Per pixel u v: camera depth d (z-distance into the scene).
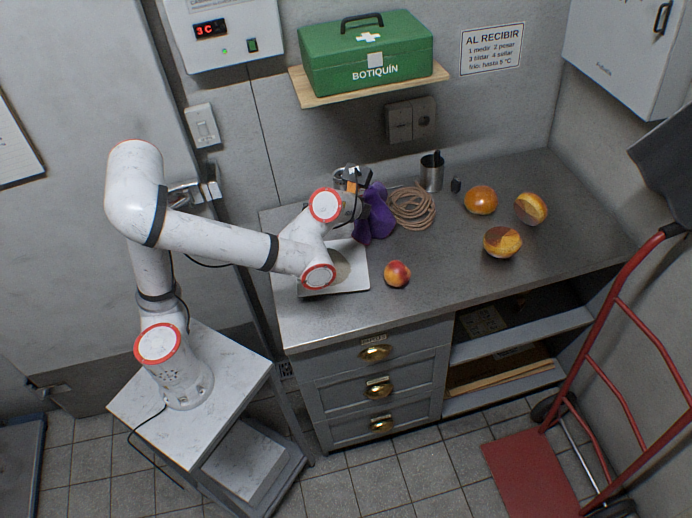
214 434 1.150
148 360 1.064
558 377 1.898
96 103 1.123
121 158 0.897
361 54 1.079
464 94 1.473
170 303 1.154
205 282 1.658
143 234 0.837
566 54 1.293
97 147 1.206
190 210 1.428
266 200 1.582
